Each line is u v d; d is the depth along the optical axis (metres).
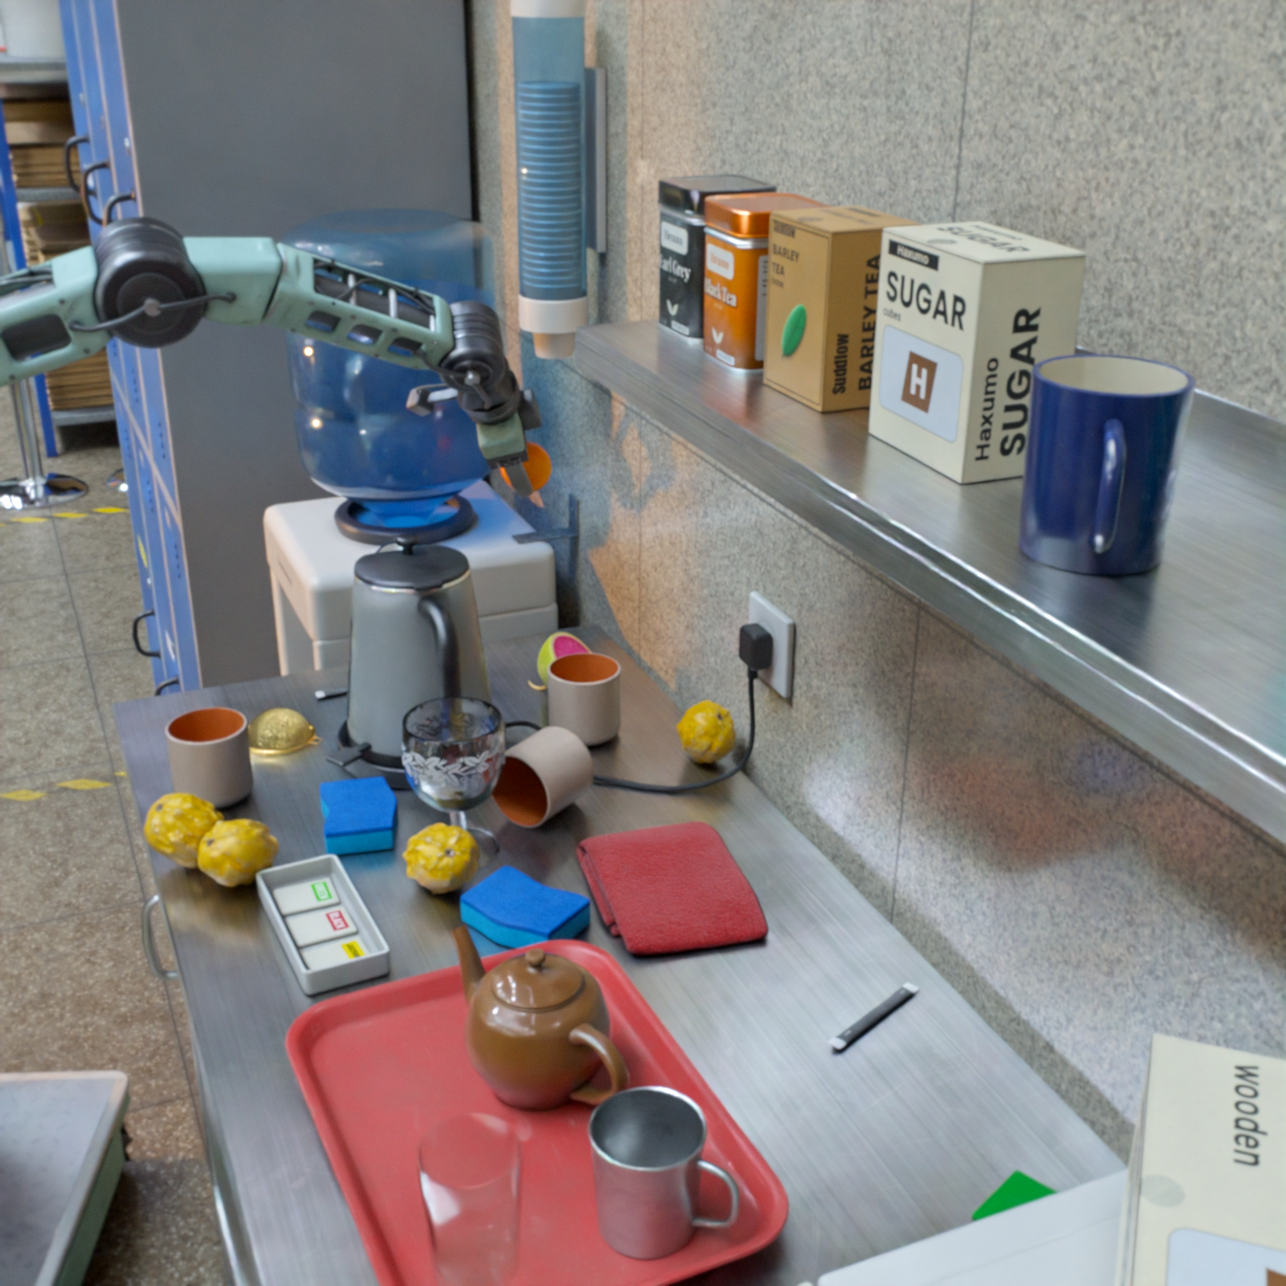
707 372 1.139
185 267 1.481
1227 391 0.942
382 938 1.338
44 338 1.492
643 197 1.696
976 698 1.251
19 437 5.013
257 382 2.192
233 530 2.262
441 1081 1.206
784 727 1.586
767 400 1.074
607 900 1.409
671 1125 1.082
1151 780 1.067
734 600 1.648
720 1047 1.252
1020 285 0.876
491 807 1.587
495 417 1.752
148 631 3.215
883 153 1.247
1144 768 1.072
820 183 1.345
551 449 2.116
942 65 1.155
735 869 1.451
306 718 1.760
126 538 4.761
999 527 0.851
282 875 1.441
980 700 1.246
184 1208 2.290
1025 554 0.815
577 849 1.506
